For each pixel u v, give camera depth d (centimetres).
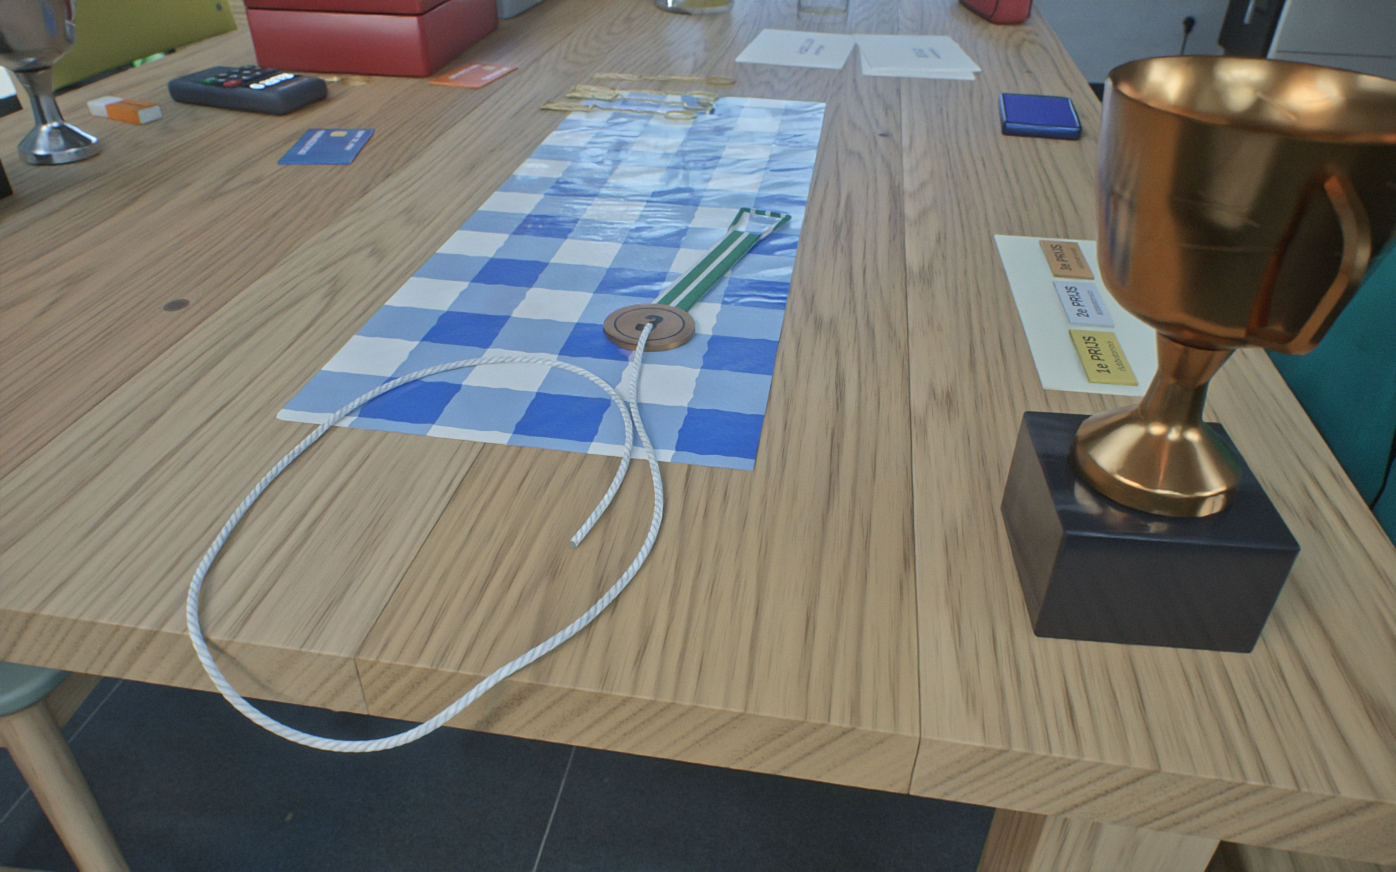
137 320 53.3
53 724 72.8
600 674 32.8
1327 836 30.5
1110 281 30.0
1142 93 30.9
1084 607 33.5
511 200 69.1
